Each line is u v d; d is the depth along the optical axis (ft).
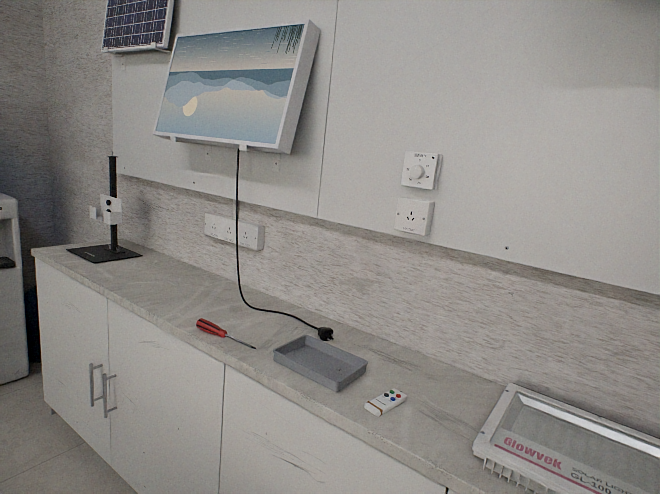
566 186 2.821
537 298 3.160
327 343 3.567
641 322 2.798
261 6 4.176
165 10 4.822
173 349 3.938
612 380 2.941
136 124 5.748
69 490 5.019
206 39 4.433
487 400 3.139
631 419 2.904
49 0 7.064
